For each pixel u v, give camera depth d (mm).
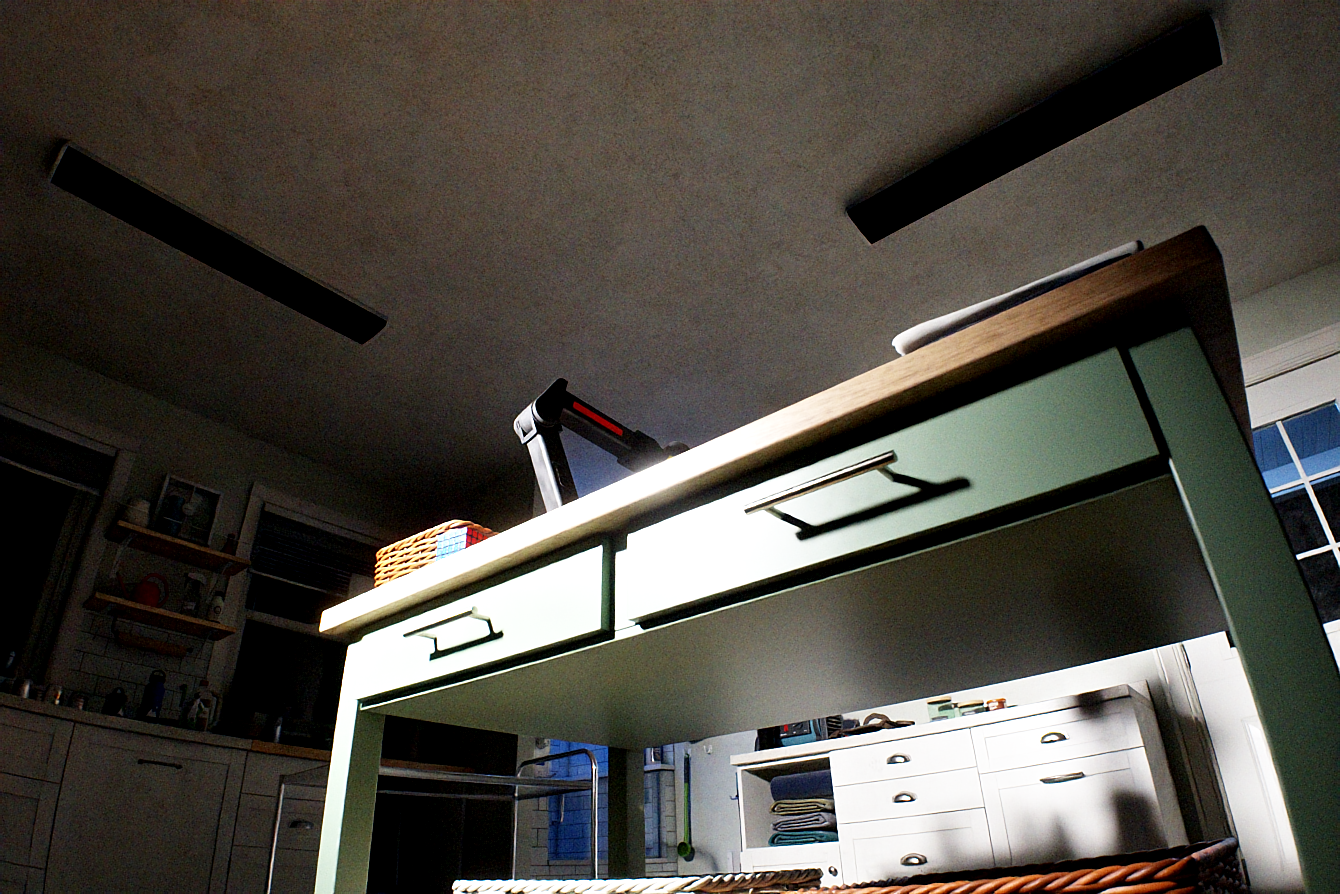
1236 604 496
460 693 1094
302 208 2408
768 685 1131
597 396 3455
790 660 1003
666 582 845
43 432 2833
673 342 3132
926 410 715
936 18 1948
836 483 705
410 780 2269
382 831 3415
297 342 3008
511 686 1065
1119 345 651
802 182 2433
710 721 1377
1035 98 2171
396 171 2310
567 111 2163
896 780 2657
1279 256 2785
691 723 1386
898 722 2849
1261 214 2586
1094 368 624
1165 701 2668
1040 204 2546
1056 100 2113
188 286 2679
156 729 2312
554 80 2072
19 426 2784
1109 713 2300
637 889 922
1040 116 2154
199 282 2666
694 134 2255
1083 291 620
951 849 2448
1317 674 447
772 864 2825
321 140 2186
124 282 2629
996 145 2244
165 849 2217
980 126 2260
